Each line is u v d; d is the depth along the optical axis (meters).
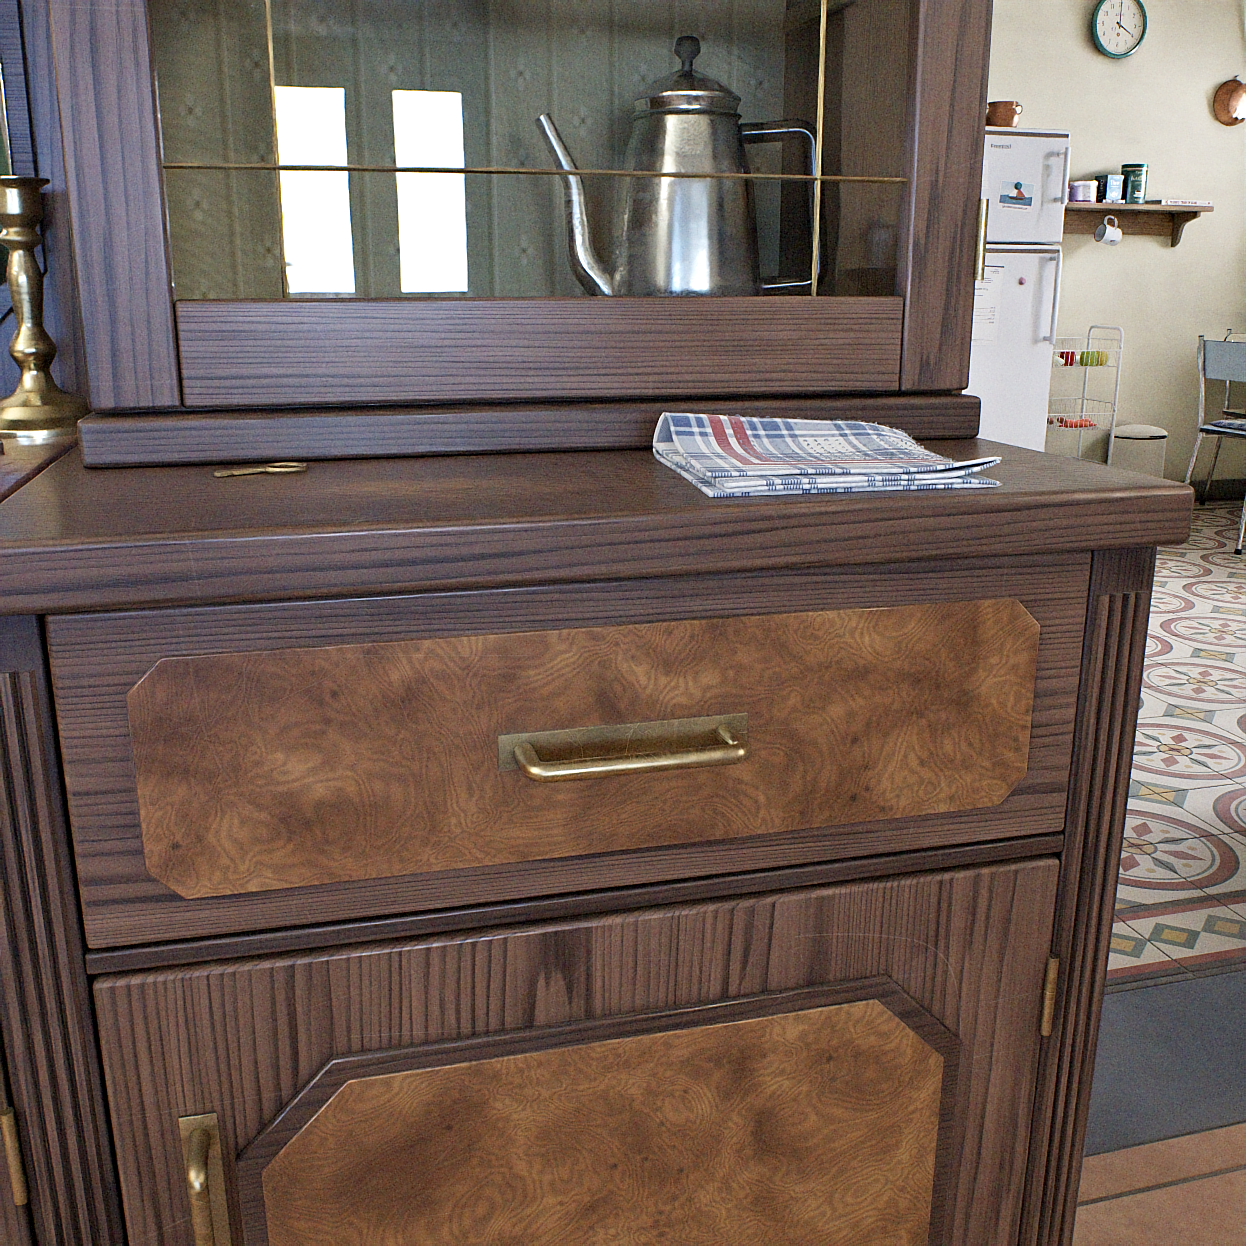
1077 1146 0.743
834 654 0.611
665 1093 0.650
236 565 0.512
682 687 0.595
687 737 0.601
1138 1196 1.386
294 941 0.583
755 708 0.608
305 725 0.553
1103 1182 1.409
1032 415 4.856
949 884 0.669
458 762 0.575
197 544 0.506
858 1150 0.694
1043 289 4.730
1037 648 0.641
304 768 0.557
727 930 0.640
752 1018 0.653
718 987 0.647
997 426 4.829
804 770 0.624
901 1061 0.685
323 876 0.573
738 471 0.600
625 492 0.598
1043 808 0.672
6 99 0.860
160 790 0.543
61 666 0.522
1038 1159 0.740
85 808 0.540
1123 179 5.312
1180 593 4.143
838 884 0.656
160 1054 0.578
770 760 0.617
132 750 0.536
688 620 0.588
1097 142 5.338
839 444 0.688
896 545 0.588
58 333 0.913
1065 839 0.685
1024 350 4.775
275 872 0.566
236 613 0.535
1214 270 5.645
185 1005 0.575
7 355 0.908
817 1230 0.701
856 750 0.628
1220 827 2.343
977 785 0.653
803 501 0.575
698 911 0.633
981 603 0.625
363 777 0.566
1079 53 5.214
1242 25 5.371
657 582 0.581
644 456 0.724
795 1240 0.699
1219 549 4.838
